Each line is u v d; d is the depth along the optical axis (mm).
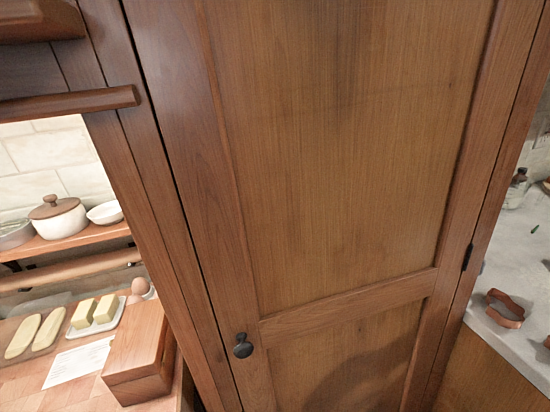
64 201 559
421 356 582
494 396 525
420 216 402
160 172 266
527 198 909
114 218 551
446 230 422
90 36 207
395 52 283
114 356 437
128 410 448
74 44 207
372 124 313
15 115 203
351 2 252
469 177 382
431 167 366
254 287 371
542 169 986
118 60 218
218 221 307
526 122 365
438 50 295
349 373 549
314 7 245
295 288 399
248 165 295
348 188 345
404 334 539
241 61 249
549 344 460
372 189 356
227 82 254
